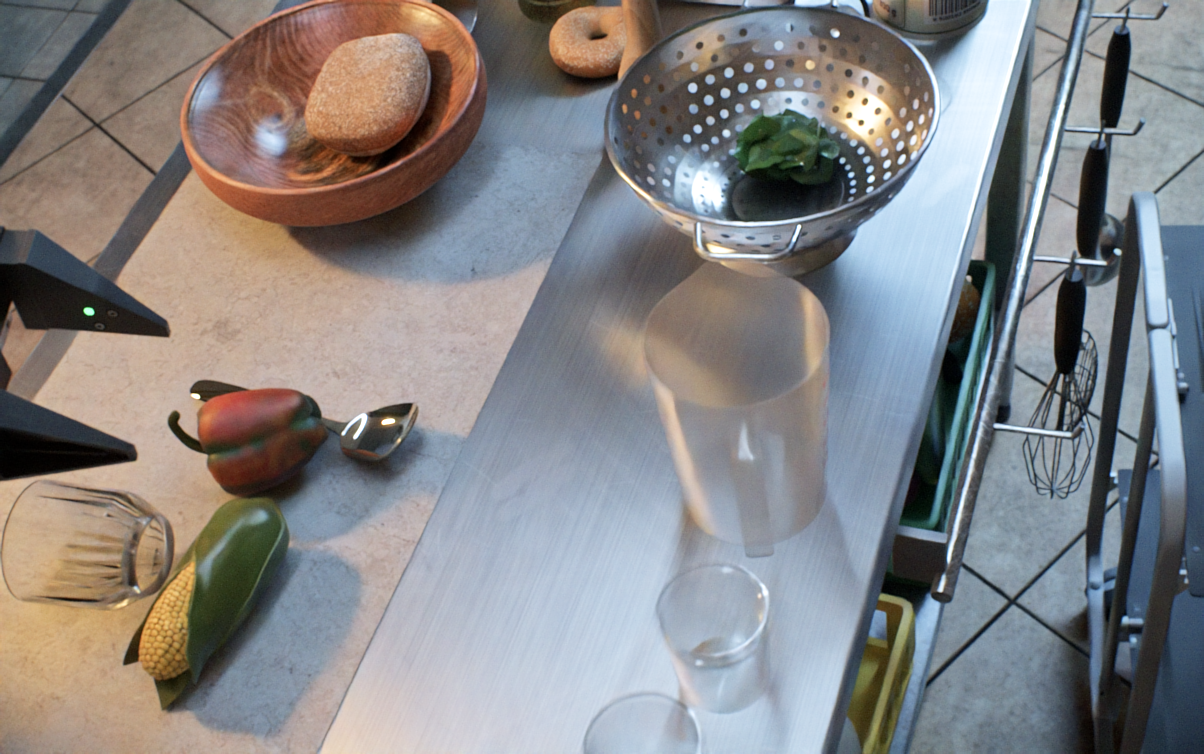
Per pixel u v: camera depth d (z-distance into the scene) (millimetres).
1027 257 1332
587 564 1107
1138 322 2324
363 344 1269
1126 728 1557
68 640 1128
